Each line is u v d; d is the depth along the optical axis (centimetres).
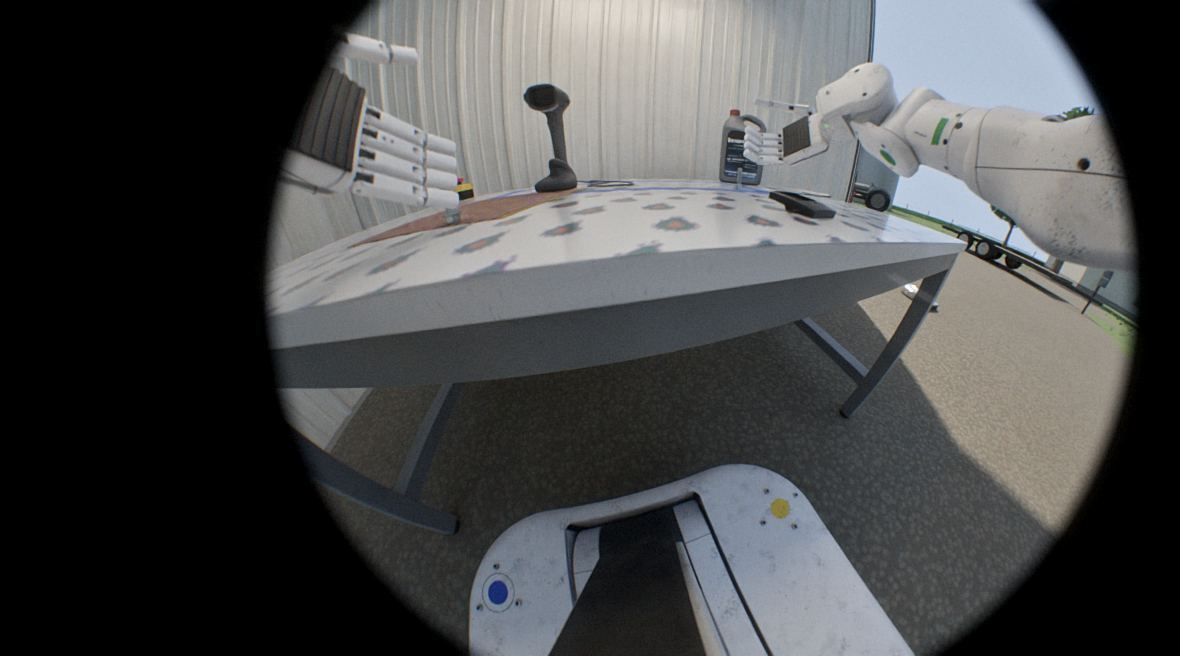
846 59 98.4
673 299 11.7
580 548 16.8
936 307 141.9
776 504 23.4
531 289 7.6
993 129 7.3
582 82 70.6
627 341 11.9
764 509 22.9
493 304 7.2
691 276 10.2
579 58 64.3
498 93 57.9
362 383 5.4
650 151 96.6
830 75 103.1
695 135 99.8
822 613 10.1
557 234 11.1
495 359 9.2
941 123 12.2
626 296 9.5
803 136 31.4
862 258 15.1
